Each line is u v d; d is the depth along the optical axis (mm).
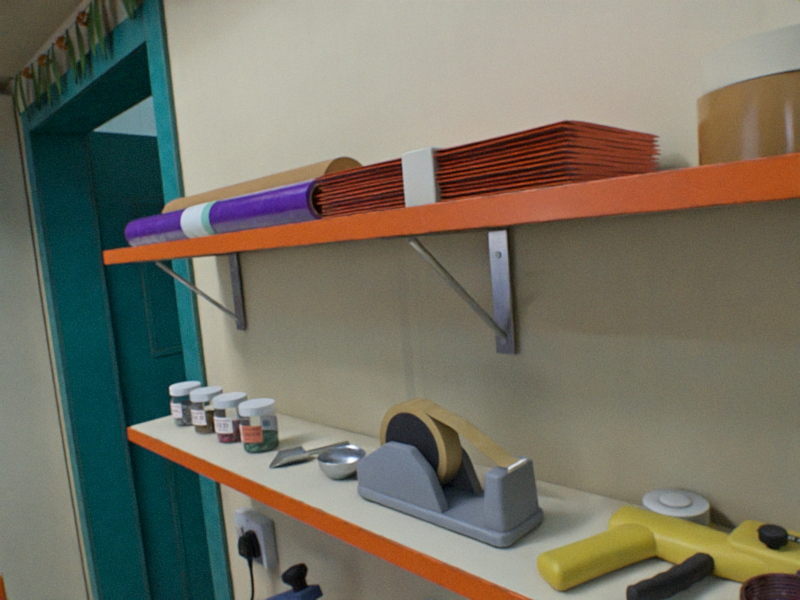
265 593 1150
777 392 477
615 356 573
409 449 582
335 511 615
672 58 499
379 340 813
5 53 1691
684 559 453
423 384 764
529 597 441
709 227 497
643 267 542
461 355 712
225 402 858
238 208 705
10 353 1942
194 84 1078
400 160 505
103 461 2003
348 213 554
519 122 613
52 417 2035
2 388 1927
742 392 496
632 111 530
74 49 1488
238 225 718
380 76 744
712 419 516
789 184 287
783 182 288
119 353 2067
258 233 629
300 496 660
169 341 2212
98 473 1992
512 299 643
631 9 518
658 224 527
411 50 703
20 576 1968
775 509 489
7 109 1922
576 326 599
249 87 953
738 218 481
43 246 1874
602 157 426
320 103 834
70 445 1965
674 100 503
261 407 807
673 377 536
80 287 1944
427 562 510
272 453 810
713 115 353
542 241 613
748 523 458
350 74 782
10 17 1456
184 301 1198
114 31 1270
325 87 821
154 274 2165
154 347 2162
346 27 776
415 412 595
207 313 1160
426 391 762
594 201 359
